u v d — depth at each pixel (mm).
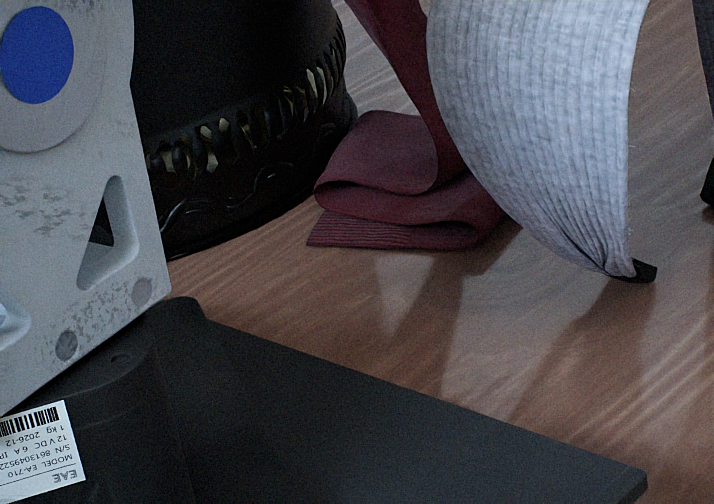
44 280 308
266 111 576
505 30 453
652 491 421
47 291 309
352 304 529
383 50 561
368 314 522
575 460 378
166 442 330
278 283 549
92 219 315
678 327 488
